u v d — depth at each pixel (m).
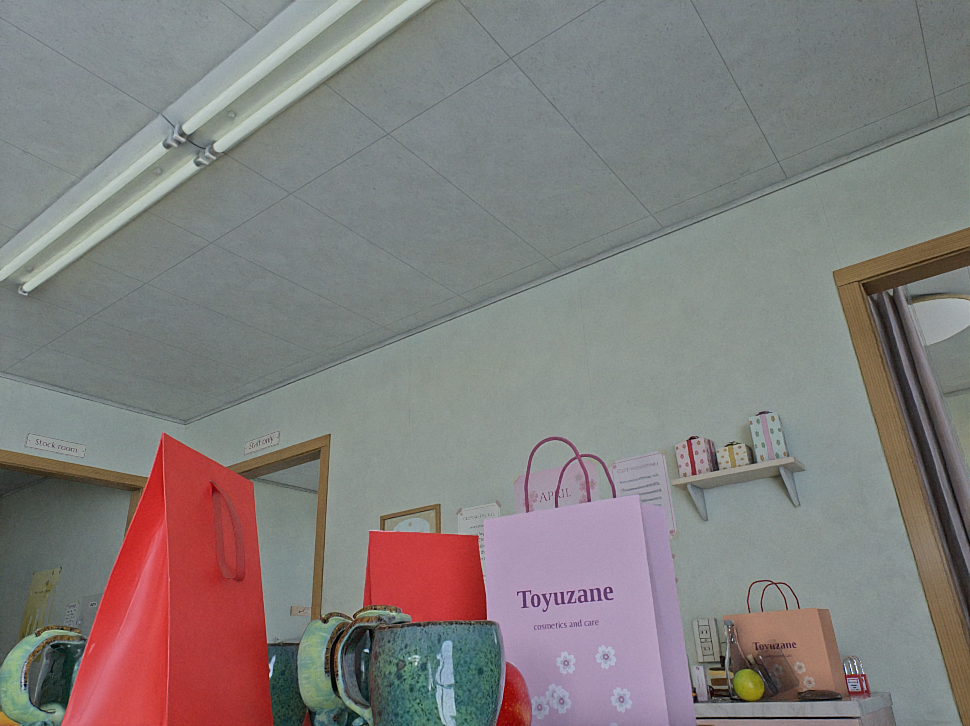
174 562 0.474
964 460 4.269
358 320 3.206
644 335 2.549
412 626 0.471
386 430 3.214
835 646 1.715
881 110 2.111
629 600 0.652
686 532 2.230
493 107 2.035
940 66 1.963
